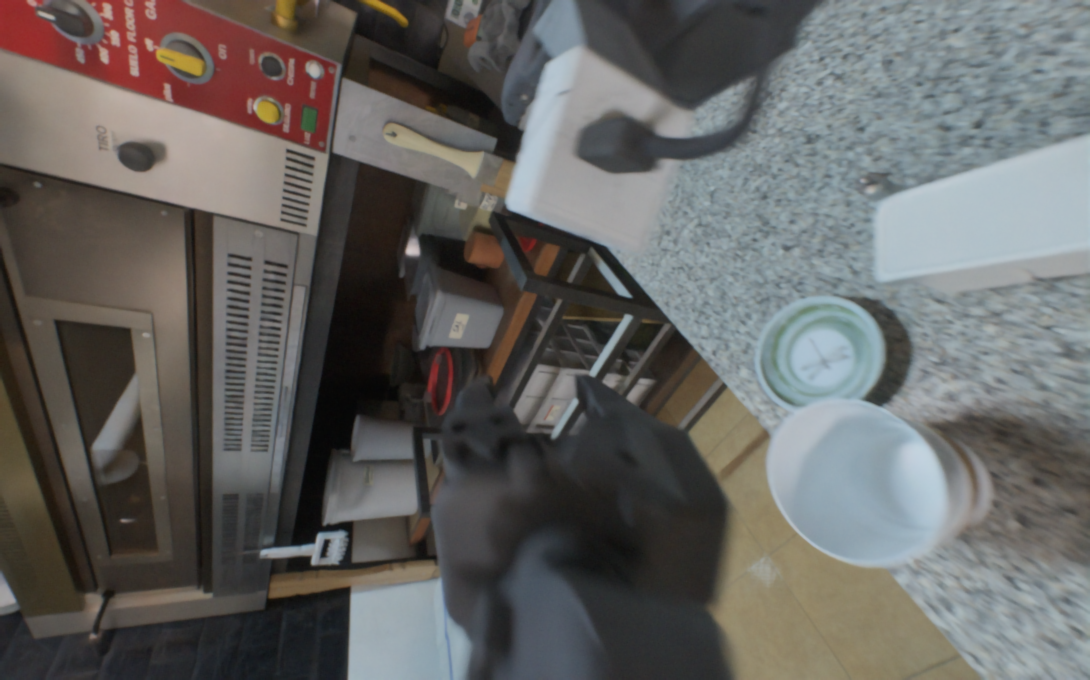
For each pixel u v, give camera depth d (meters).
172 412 0.817
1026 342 0.253
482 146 0.675
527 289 0.684
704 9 0.104
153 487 0.916
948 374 0.282
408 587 1.574
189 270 0.663
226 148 0.563
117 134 0.523
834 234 0.358
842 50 0.373
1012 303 0.260
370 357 2.015
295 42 0.532
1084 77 0.247
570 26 0.107
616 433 0.102
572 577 0.064
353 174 0.676
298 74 0.538
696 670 0.052
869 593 1.010
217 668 1.209
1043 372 0.245
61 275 0.619
